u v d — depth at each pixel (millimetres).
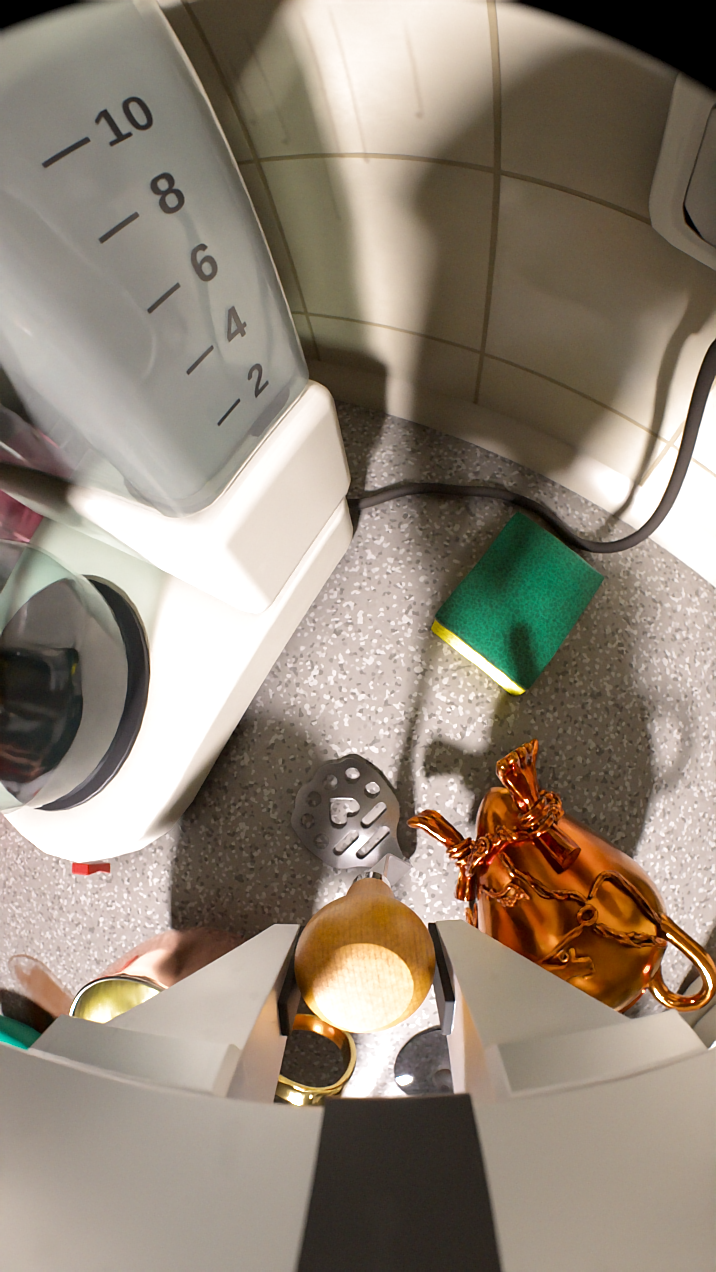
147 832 213
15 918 284
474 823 214
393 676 224
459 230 82
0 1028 263
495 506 210
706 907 180
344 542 209
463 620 193
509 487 207
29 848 279
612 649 196
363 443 226
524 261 84
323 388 119
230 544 133
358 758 228
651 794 191
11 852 283
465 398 190
